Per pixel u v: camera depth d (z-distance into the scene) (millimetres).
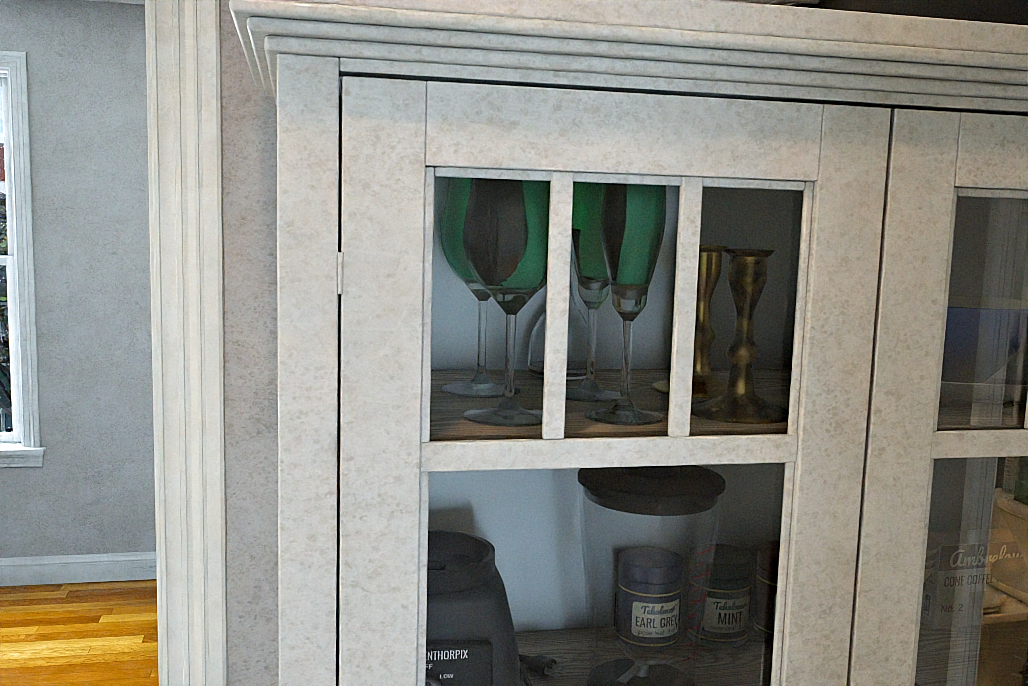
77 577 4877
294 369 674
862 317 760
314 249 666
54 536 4843
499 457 716
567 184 700
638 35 665
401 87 663
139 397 4839
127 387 4821
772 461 764
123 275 4747
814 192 743
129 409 4836
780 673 794
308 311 670
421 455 704
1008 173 770
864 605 795
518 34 659
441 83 669
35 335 4682
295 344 672
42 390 4740
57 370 4742
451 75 670
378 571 706
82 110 4610
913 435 784
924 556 807
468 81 687
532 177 696
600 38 665
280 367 672
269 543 1069
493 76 676
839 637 794
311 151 657
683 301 730
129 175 4692
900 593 801
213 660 1047
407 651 718
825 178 738
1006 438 806
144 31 4621
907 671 813
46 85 4564
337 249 670
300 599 696
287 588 693
